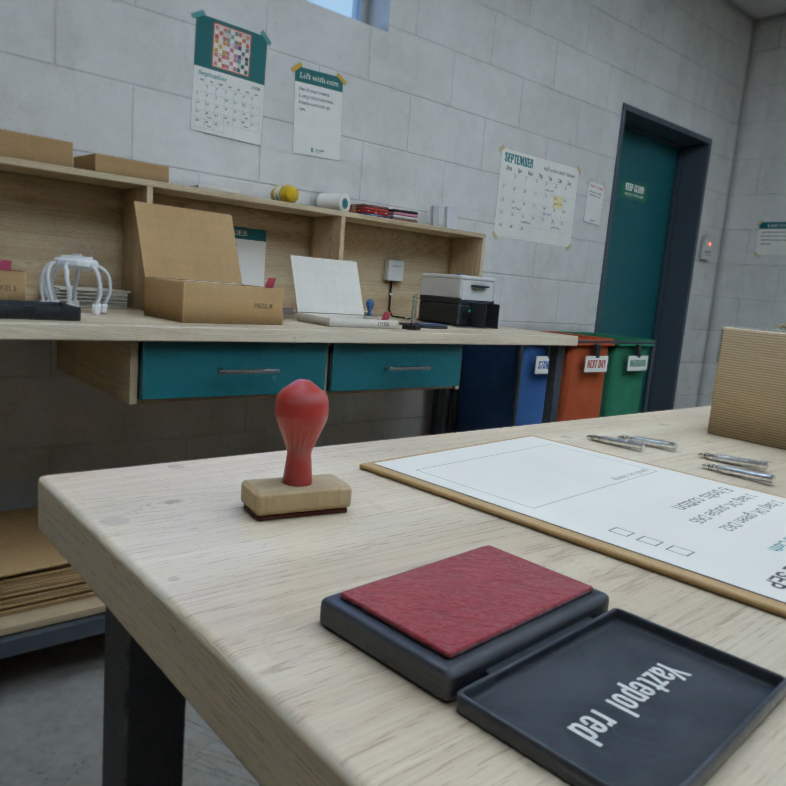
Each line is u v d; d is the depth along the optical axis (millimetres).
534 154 3398
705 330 4816
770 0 4230
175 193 2192
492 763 208
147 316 1861
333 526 396
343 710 227
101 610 1735
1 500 2125
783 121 4432
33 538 1832
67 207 2090
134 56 2154
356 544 372
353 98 2685
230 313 1833
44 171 1900
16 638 1593
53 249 2085
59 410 2188
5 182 1976
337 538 378
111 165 1982
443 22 2903
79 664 1824
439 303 2656
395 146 2852
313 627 280
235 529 379
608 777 203
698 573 360
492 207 3273
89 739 1543
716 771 212
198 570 324
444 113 2989
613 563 375
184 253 1982
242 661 251
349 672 250
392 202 2891
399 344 2123
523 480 510
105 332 1530
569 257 3710
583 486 507
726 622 315
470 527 413
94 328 1514
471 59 3036
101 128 2129
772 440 740
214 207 2385
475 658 244
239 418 2602
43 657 1843
